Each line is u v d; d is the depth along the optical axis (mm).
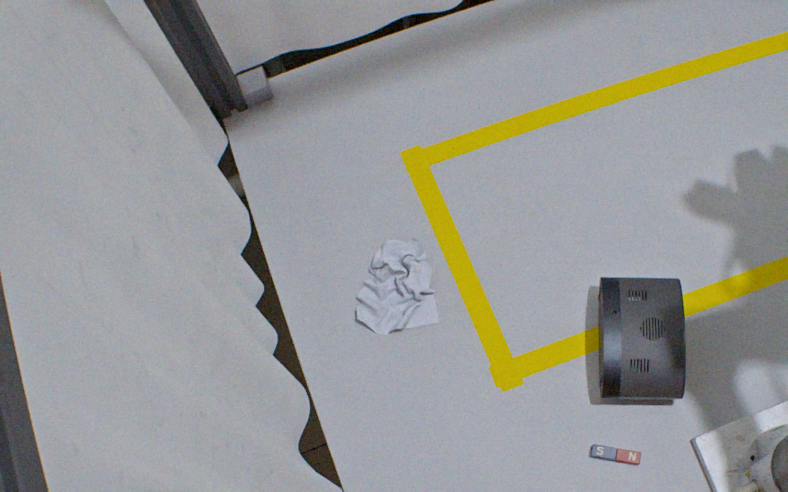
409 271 1166
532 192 1202
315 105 1245
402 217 1199
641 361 1111
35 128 475
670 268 1171
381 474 1120
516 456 1120
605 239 1183
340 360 1156
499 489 1111
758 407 1125
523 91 1239
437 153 1220
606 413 1129
